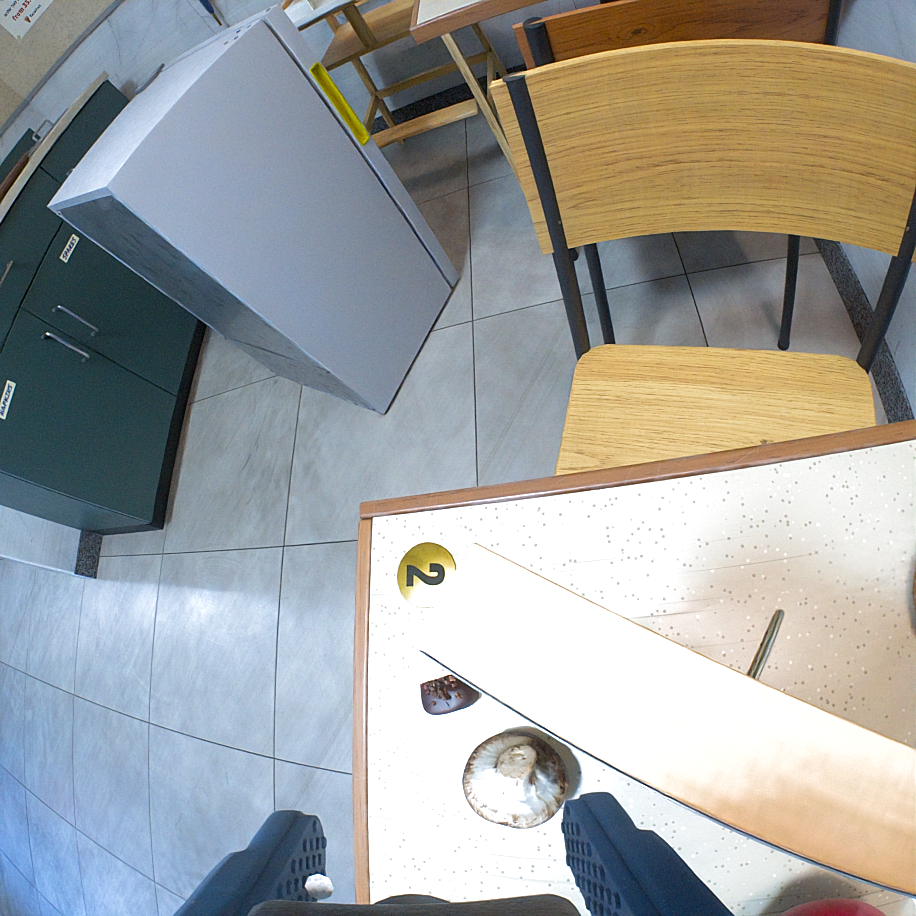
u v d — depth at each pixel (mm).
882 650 173
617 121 357
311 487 1312
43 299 1105
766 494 221
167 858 1084
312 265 928
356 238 995
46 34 1067
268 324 921
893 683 165
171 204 651
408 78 1447
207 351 1754
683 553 228
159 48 1293
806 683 184
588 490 260
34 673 1637
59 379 1153
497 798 192
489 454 1136
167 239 677
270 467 1400
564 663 52
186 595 1374
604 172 404
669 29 356
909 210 298
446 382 1253
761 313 986
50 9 978
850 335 884
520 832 209
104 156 668
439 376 1268
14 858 1378
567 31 371
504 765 196
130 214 631
